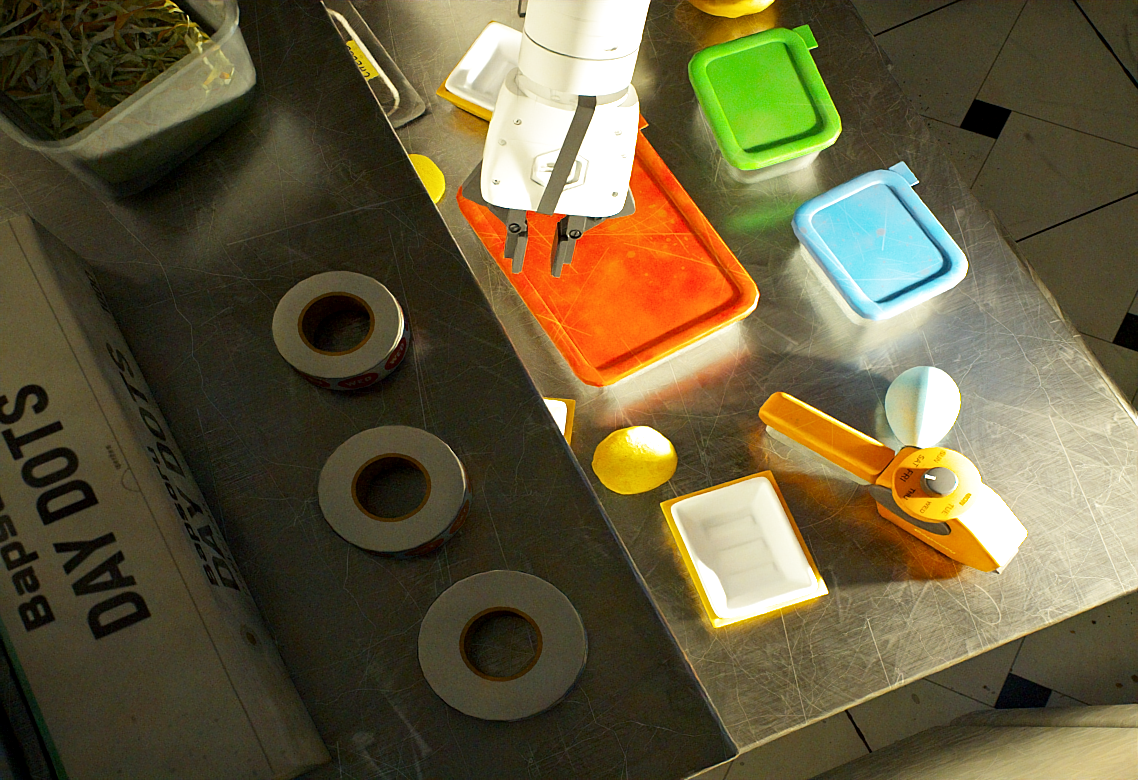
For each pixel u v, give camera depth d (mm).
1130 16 2272
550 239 1206
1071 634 2006
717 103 1231
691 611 1180
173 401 672
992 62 2266
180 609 572
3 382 605
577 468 650
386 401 665
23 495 590
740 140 1221
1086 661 1995
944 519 1064
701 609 1180
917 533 1166
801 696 1155
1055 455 1199
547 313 1185
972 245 1257
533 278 1197
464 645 608
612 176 965
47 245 631
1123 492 1187
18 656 571
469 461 654
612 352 1173
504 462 653
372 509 650
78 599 576
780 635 1170
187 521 596
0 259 621
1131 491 1186
